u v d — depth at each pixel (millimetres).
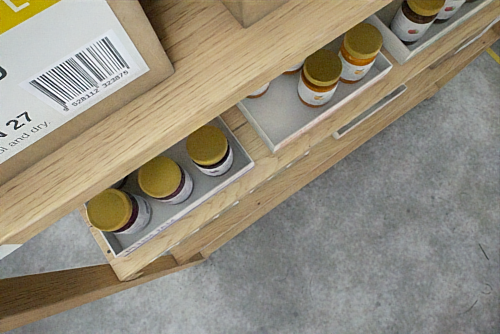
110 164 206
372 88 652
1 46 129
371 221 1508
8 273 1462
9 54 134
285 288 1442
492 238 1488
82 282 469
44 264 1471
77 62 159
